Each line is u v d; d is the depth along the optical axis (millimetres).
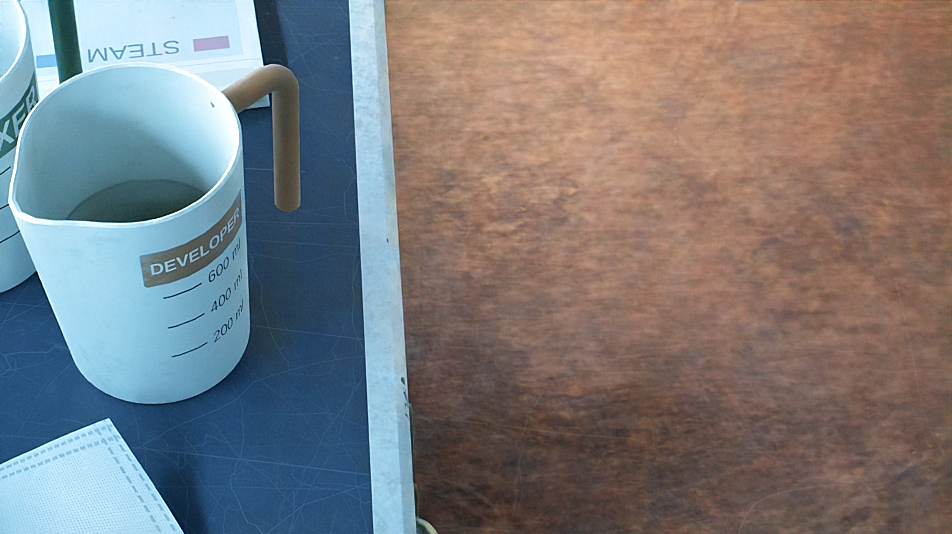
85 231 856
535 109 2251
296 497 931
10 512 881
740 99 2268
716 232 2150
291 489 934
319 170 1053
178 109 926
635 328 2069
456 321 2069
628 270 2115
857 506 1946
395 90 2263
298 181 985
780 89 2279
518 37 2318
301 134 1068
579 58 2301
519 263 2117
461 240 2134
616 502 1942
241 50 1085
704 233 2148
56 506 889
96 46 1084
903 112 2263
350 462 944
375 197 1043
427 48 2304
